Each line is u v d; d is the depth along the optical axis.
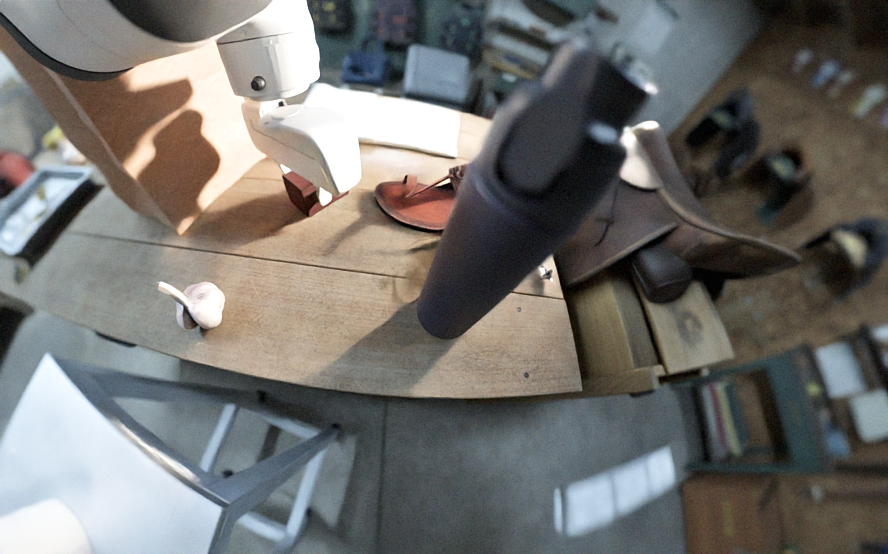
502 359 0.259
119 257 0.181
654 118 1.567
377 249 0.292
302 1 0.106
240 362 0.186
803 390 0.455
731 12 0.596
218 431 0.509
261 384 0.779
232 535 0.464
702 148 1.339
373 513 0.654
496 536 0.681
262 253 0.248
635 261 0.337
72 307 0.130
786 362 0.572
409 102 0.530
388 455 0.780
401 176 0.376
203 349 0.179
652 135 0.380
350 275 0.265
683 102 1.344
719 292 0.312
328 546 0.549
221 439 0.504
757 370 0.876
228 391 0.540
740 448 0.736
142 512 0.095
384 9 1.029
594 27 1.071
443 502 0.727
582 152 0.065
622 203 0.363
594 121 0.060
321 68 1.421
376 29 1.150
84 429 0.101
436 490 0.747
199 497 0.128
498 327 0.278
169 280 0.196
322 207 0.297
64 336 0.480
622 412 1.086
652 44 1.039
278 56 0.120
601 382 0.374
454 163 0.435
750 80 0.793
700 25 0.782
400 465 0.771
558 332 0.296
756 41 0.633
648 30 0.964
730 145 1.088
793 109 0.567
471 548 0.643
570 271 0.463
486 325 0.276
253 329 0.205
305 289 0.242
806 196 0.520
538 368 0.263
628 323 0.376
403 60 1.428
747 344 0.980
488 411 0.956
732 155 0.934
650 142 0.381
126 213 0.210
